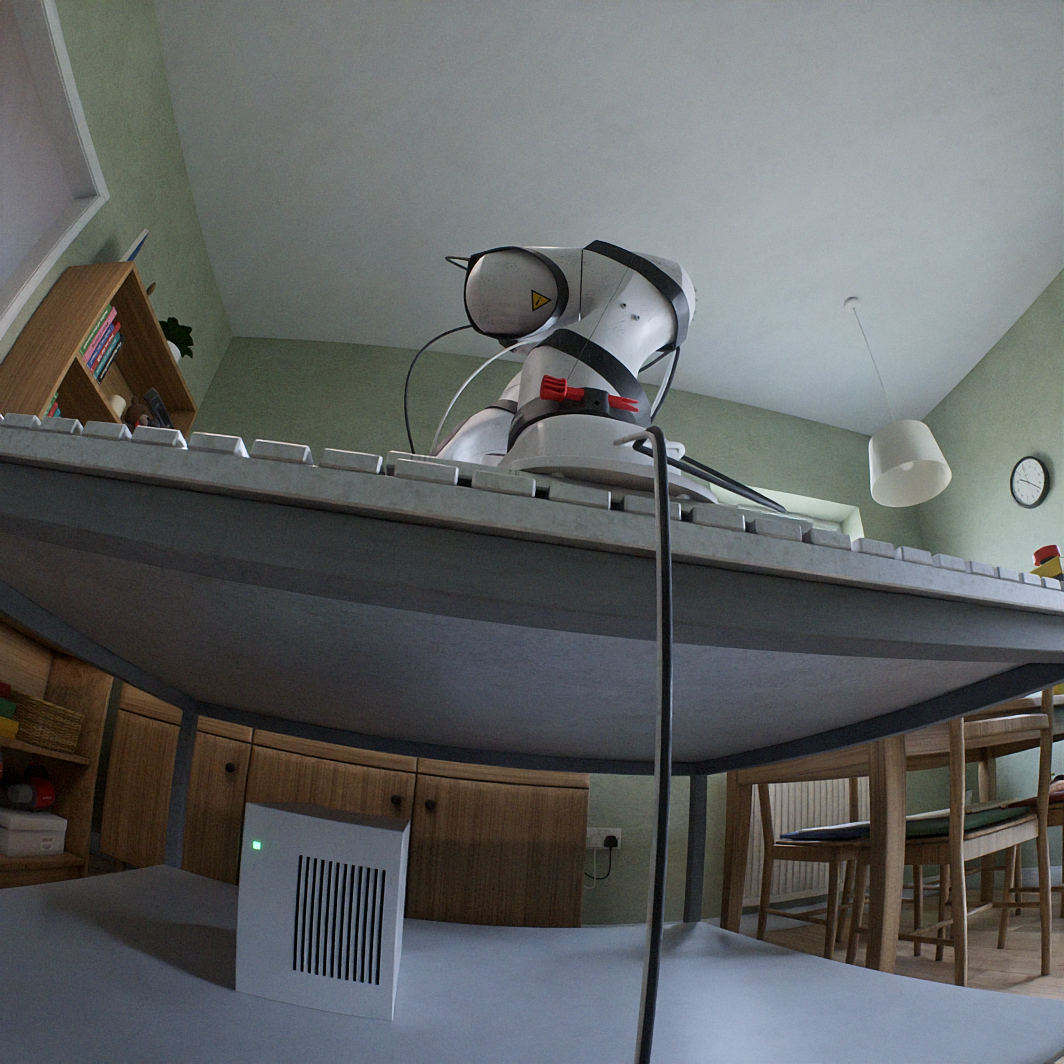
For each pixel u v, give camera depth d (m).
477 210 2.101
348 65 1.474
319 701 0.962
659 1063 0.463
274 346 2.752
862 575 0.349
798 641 0.344
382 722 1.119
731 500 2.968
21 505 0.260
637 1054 0.168
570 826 1.618
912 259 2.007
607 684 0.637
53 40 0.750
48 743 1.172
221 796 1.464
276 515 0.298
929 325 2.322
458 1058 0.464
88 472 0.279
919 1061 0.337
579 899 1.521
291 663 0.688
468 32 1.389
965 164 1.511
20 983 0.286
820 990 0.646
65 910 0.537
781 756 1.127
